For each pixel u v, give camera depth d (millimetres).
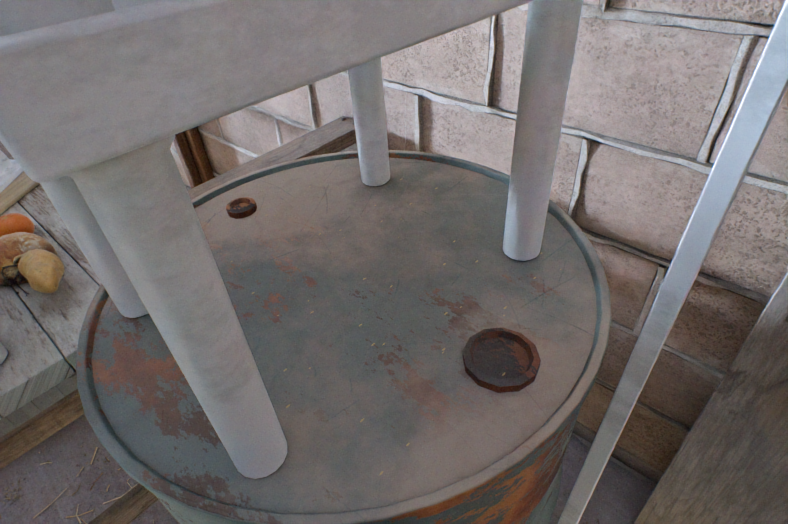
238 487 367
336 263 561
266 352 466
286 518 340
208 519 357
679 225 858
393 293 516
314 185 698
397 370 439
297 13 204
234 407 310
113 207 208
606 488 1259
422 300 505
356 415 407
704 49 699
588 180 933
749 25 645
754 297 830
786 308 742
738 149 567
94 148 174
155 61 175
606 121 850
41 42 151
